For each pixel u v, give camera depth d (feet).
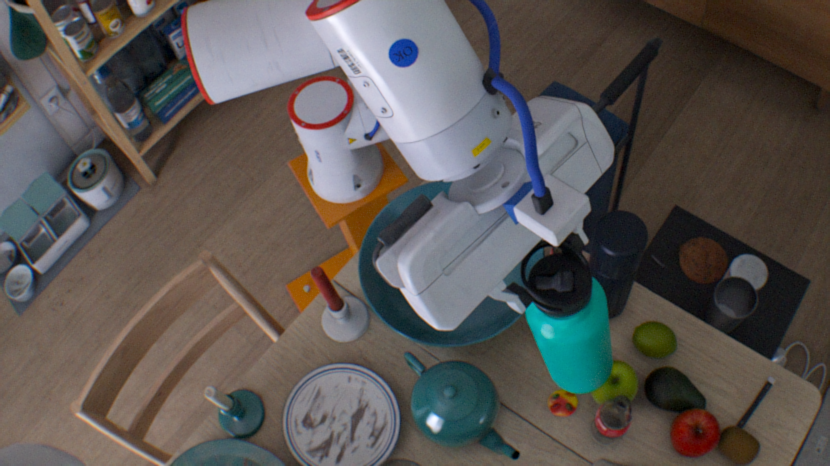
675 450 3.100
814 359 5.721
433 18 1.328
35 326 5.759
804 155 7.120
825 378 5.601
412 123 1.380
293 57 1.569
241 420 3.120
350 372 3.279
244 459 2.941
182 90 6.813
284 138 7.281
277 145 7.223
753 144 7.215
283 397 3.253
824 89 7.253
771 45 7.075
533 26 8.308
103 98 6.374
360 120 3.704
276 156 7.133
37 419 5.158
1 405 5.201
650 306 3.586
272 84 1.631
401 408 3.243
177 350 5.747
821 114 7.469
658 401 3.120
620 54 8.021
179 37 6.861
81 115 6.853
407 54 1.304
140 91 6.727
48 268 6.151
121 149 7.181
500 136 1.465
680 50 8.066
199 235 6.521
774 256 6.387
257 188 6.881
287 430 3.072
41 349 5.611
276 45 1.538
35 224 6.273
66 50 5.185
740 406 3.226
